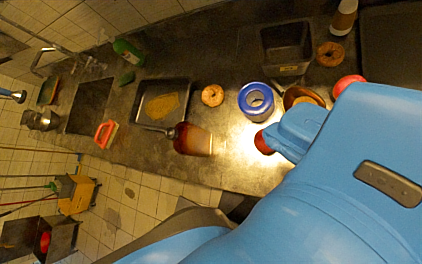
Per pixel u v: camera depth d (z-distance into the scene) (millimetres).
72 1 580
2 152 1575
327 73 460
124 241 1693
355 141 60
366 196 58
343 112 63
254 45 581
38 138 1214
